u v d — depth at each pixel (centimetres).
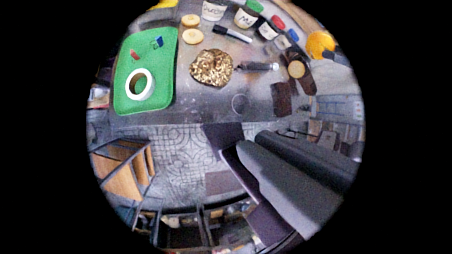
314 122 181.6
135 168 53.7
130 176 36.3
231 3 12.7
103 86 10.4
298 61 25.2
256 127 128.5
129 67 11.1
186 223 86.4
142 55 11.8
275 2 9.0
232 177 126.5
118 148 44.9
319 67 37.7
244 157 6.0
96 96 17.9
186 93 18.6
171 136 87.7
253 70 24.1
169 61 15.0
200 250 37.6
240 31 20.1
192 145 98.1
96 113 38.2
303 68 25.7
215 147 82.9
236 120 24.4
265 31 19.3
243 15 14.3
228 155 73.1
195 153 100.7
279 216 7.7
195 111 20.1
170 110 17.8
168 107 17.5
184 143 94.3
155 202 84.4
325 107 164.0
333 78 40.3
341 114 110.8
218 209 105.7
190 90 18.8
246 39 20.1
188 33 14.2
